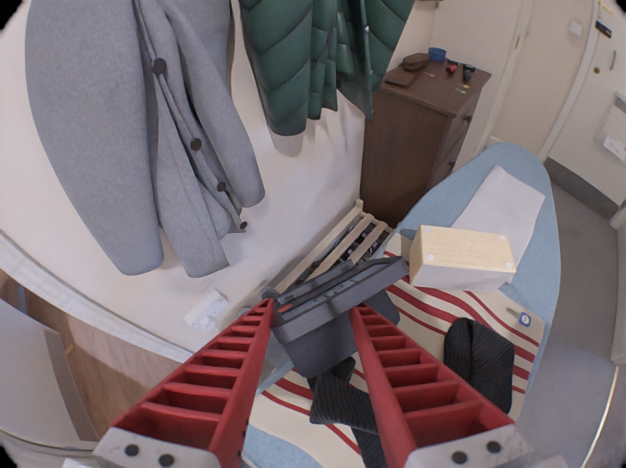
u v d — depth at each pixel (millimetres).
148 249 395
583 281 1192
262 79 431
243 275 920
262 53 369
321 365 195
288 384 325
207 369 89
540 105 1403
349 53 497
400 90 793
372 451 257
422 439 69
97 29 145
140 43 204
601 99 993
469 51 983
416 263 365
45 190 294
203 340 919
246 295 1008
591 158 1309
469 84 845
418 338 351
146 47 213
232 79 487
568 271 1247
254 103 569
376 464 246
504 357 306
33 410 546
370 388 103
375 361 98
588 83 1008
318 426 292
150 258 416
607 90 911
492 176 528
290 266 1184
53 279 352
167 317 700
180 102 292
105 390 1011
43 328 1029
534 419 830
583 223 1446
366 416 277
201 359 100
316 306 150
